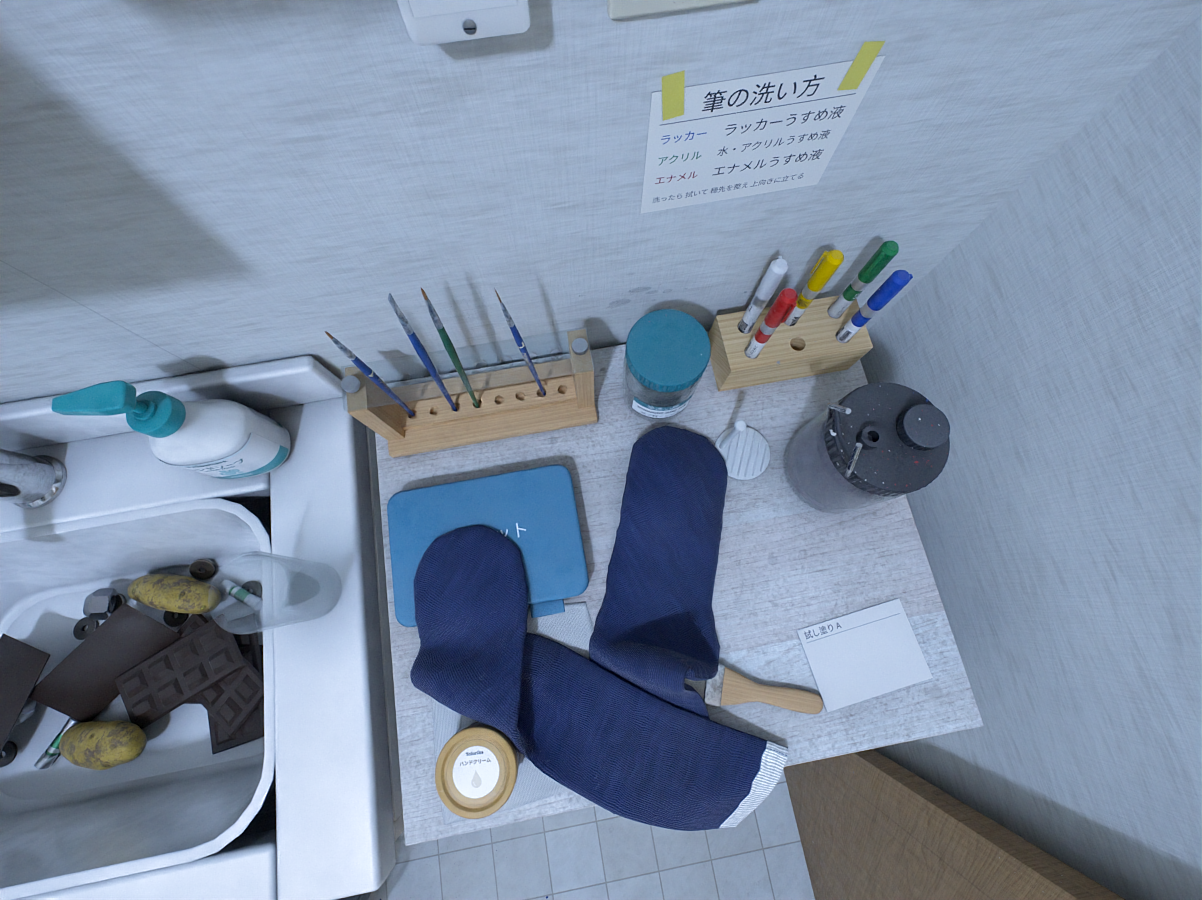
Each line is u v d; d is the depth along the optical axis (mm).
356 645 453
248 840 433
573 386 497
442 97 252
